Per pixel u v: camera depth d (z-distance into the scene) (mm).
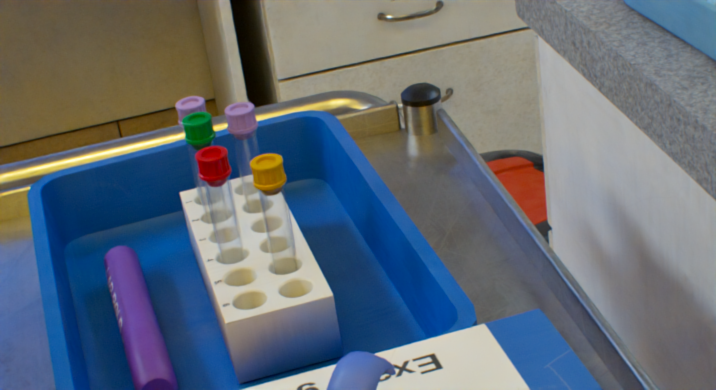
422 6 2199
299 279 604
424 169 767
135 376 581
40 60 2670
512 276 652
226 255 639
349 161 693
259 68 2423
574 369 466
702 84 729
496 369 472
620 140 815
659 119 744
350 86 2232
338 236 705
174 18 2703
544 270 640
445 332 538
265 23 2167
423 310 601
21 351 648
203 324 645
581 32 839
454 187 743
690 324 766
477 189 737
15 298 695
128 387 604
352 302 646
